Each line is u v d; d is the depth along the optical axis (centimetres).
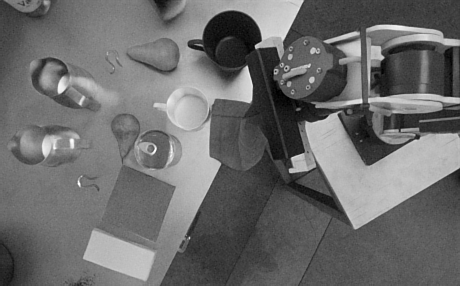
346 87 30.6
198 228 157.6
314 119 38.3
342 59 27.9
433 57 27.5
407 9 163.2
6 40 69.8
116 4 70.2
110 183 68.2
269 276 156.4
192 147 68.6
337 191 72.3
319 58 28.7
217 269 156.6
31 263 67.4
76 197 68.1
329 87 29.4
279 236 157.4
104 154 68.5
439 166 72.6
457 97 28.2
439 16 163.0
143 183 67.6
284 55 32.2
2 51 69.7
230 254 156.9
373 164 72.6
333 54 27.6
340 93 30.9
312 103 36.7
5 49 69.7
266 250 157.0
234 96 69.2
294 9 70.1
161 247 67.5
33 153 64.4
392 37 29.2
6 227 67.7
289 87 31.4
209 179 68.3
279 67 32.7
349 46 30.6
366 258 156.8
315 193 105.0
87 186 67.7
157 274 67.3
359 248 157.0
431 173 72.5
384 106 29.3
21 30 69.9
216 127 68.3
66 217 67.9
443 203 158.1
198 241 157.3
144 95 69.2
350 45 30.5
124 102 69.1
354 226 71.9
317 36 162.4
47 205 68.0
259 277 156.4
